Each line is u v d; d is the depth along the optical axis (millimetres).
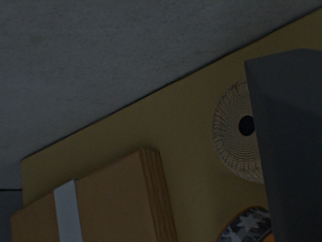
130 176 452
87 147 554
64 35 353
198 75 443
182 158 446
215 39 398
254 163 304
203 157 428
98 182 486
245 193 392
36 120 525
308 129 65
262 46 395
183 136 448
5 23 325
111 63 412
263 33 401
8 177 770
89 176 497
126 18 343
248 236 315
